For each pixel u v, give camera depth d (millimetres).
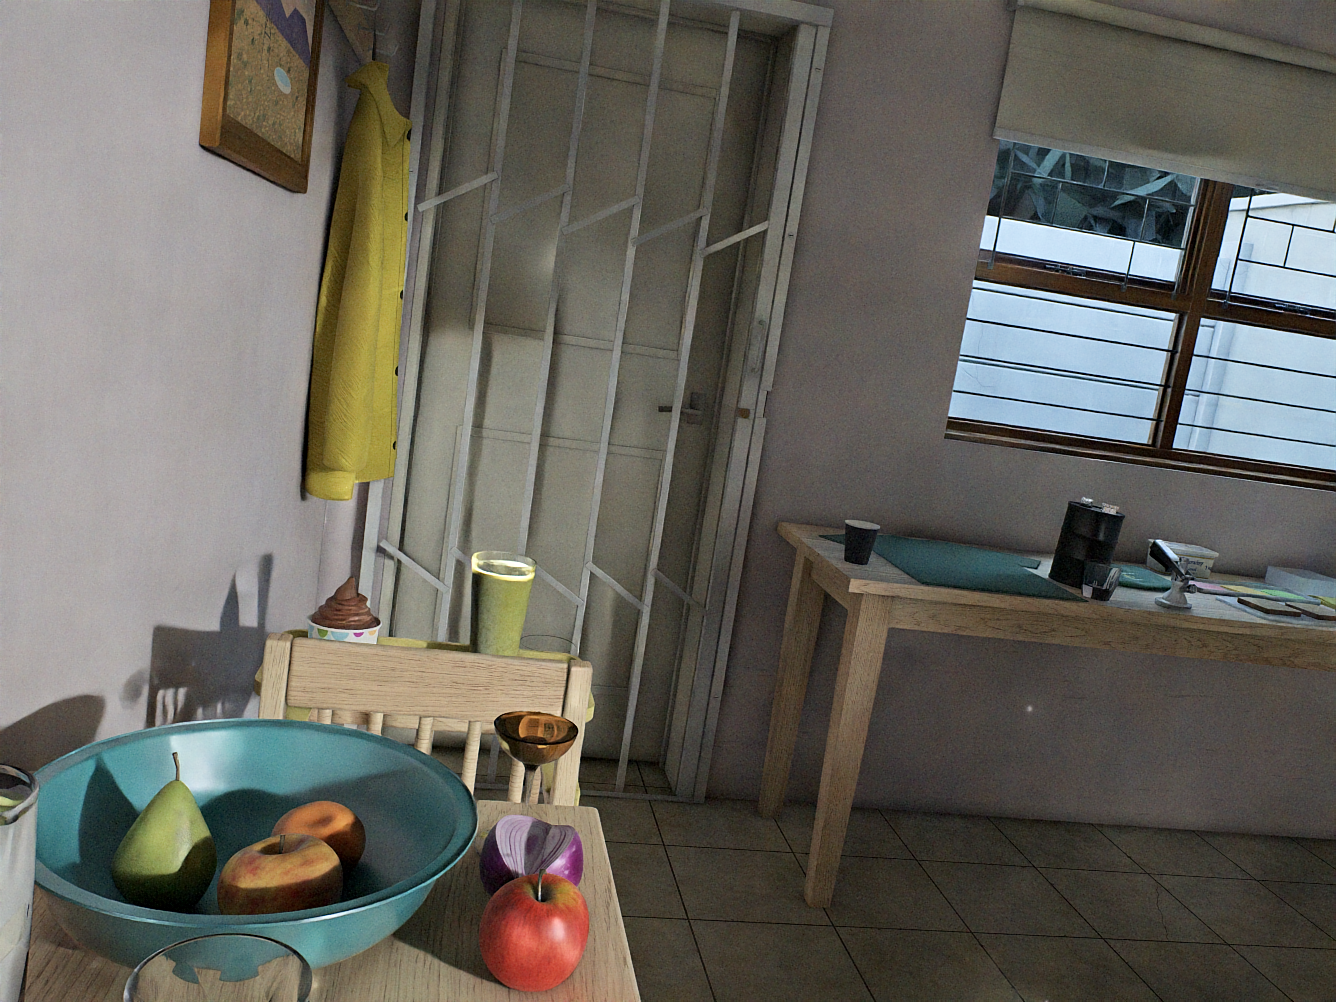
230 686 1725
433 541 2982
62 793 709
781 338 2847
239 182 1373
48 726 916
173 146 1074
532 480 2771
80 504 929
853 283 2852
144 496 1119
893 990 2261
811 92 2704
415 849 772
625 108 2862
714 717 2958
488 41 2778
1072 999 2327
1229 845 3253
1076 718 3192
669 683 3167
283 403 1906
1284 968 2588
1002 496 3028
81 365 892
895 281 2870
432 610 3015
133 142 954
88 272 882
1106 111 2862
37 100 746
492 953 670
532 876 704
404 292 2661
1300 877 3105
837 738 2470
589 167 2874
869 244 2841
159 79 1005
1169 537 3136
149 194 1016
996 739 3161
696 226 2946
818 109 2757
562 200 2662
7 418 760
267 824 802
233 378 1475
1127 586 2724
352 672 1114
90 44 829
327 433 2137
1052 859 2980
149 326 1066
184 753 797
